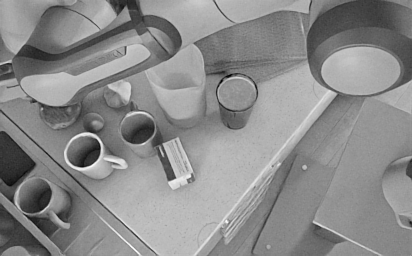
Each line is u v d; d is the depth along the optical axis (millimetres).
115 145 769
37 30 491
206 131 771
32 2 498
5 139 778
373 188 821
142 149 696
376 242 782
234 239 1519
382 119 874
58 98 496
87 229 717
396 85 346
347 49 323
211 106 790
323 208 811
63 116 769
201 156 753
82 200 733
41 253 672
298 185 1568
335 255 1469
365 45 314
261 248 1489
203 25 406
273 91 795
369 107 885
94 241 709
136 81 818
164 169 680
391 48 312
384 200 811
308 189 1561
